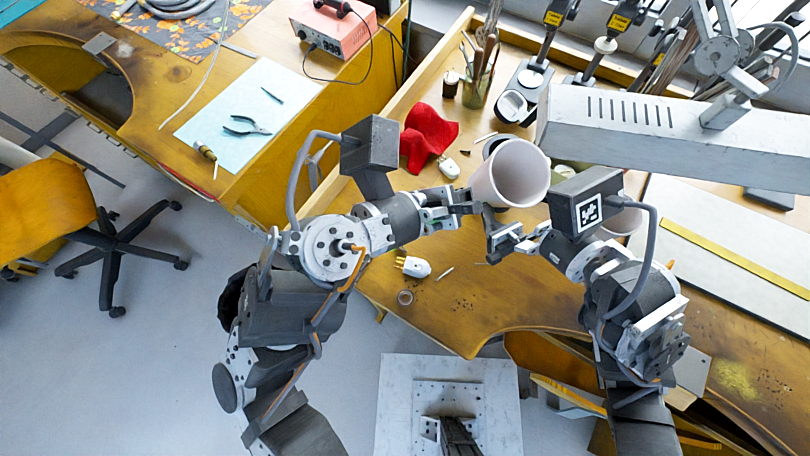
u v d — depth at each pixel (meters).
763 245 0.603
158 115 0.785
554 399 0.943
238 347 0.288
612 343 0.358
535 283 0.598
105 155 1.954
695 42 0.518
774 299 0.564
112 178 1.778
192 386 1.431
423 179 0.693
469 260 0.618
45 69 1.061
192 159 0.730
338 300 0.310
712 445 0.566
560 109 0.454
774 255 0.595
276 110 0.778
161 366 1.468
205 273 1.639
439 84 0.803
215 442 1.344
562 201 0.294
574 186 0.295
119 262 1.570
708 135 0.430
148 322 1.548
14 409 1.412
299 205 0.983
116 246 1.544
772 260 0.592
